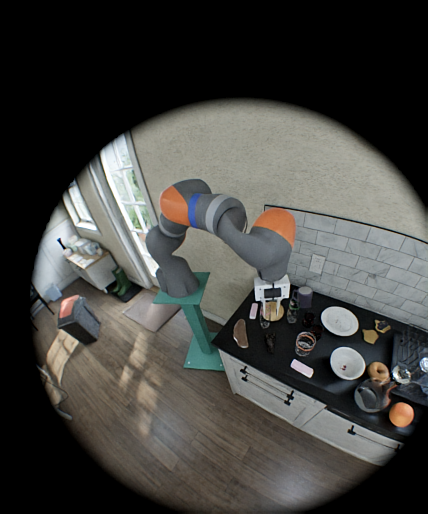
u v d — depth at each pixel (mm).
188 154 961
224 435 1441
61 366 1933
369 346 879
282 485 1176
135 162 1163
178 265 1100
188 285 1204
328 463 1239
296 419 1201
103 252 2553
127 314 2413
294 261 1095
